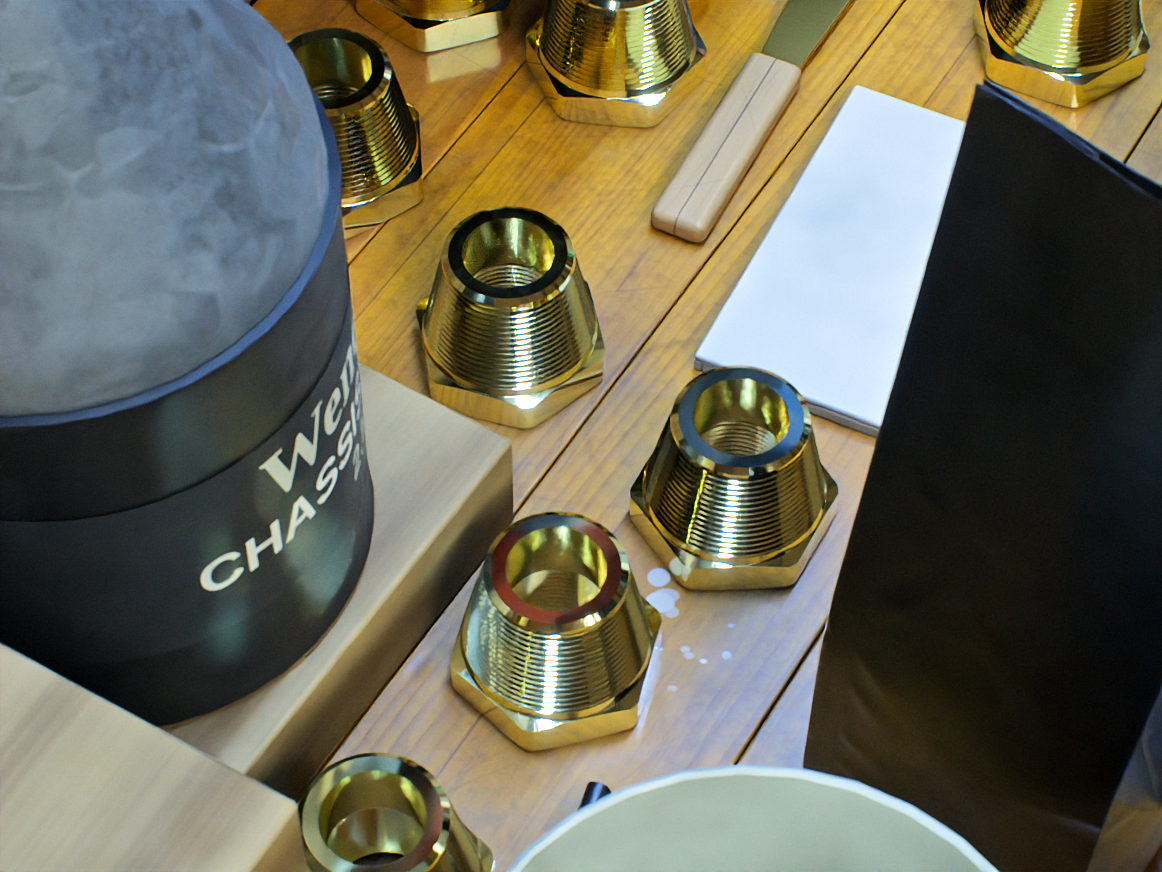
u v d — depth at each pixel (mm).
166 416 640
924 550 666
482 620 781
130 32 611
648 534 840
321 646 767
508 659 778
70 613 695
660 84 949
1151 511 601
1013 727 678
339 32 912
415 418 819
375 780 737
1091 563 624
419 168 927
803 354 883
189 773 622
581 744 799
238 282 631
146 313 619
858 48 985
